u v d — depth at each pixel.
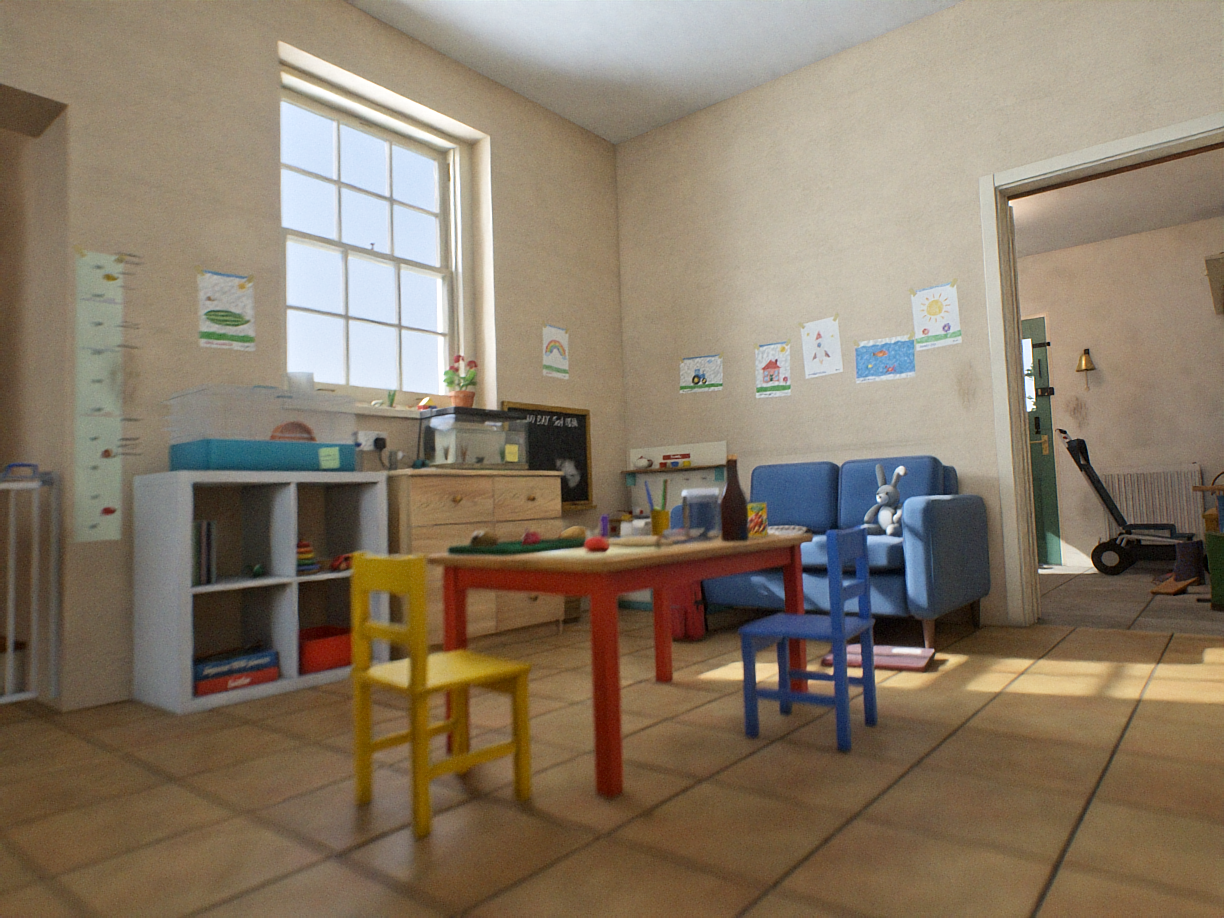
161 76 2.907
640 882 1.263
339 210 3.755
